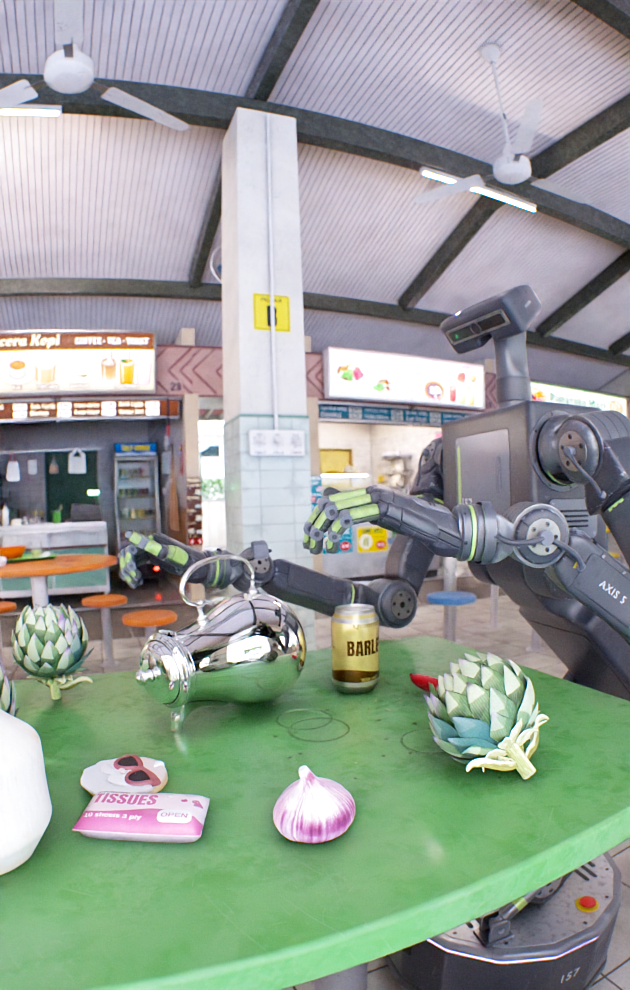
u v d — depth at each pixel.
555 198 4.014
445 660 0.869
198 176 4.021
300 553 3.185
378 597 1.016
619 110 2.938
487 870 0.337
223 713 0.676
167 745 0.578
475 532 0.536
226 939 0.284
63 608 0.747
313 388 6.283
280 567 0.944
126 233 4.509
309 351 6.343
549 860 0.346
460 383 6.840
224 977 0.259
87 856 0.365
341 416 6.535
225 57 2.808
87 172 3.740
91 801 0.416
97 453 8.863
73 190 3.884
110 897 0.319
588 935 0.757
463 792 0.452
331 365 6.175
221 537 14.024
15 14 2.183
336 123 3.251
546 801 0.418
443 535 0.536
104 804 0.409
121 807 0.406
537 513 0.525
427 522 0.533
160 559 0.874
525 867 0.338
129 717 0.659
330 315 6.305
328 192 4.404
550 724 0.578
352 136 3.300
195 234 4.694
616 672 0.909
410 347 7.215
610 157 3.646
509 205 4.663
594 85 2.823
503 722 0.456
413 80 3.032
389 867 0.353
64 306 5.316
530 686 0.480
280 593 0.948
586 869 0.938
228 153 3.084
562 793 0.427
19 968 0.243
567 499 0.792
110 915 0.300
